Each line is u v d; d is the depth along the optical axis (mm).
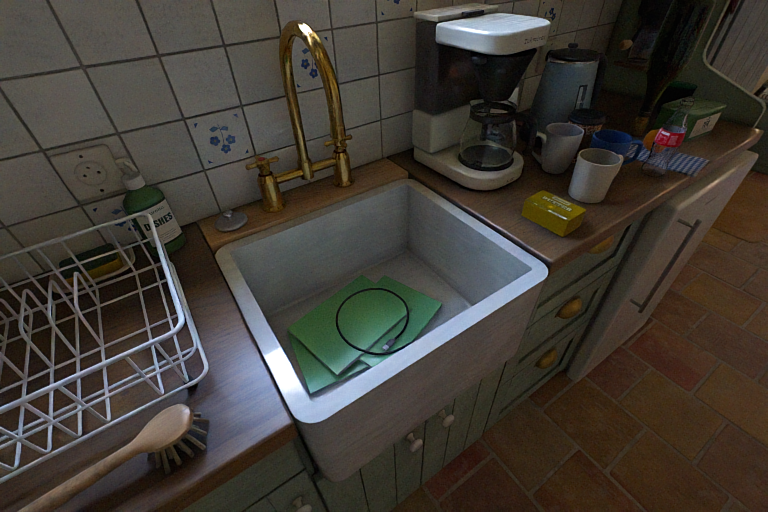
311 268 874
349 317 822
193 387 486
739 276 1847
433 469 1076
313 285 907
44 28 516
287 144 812
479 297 833
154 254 696
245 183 805
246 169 743
